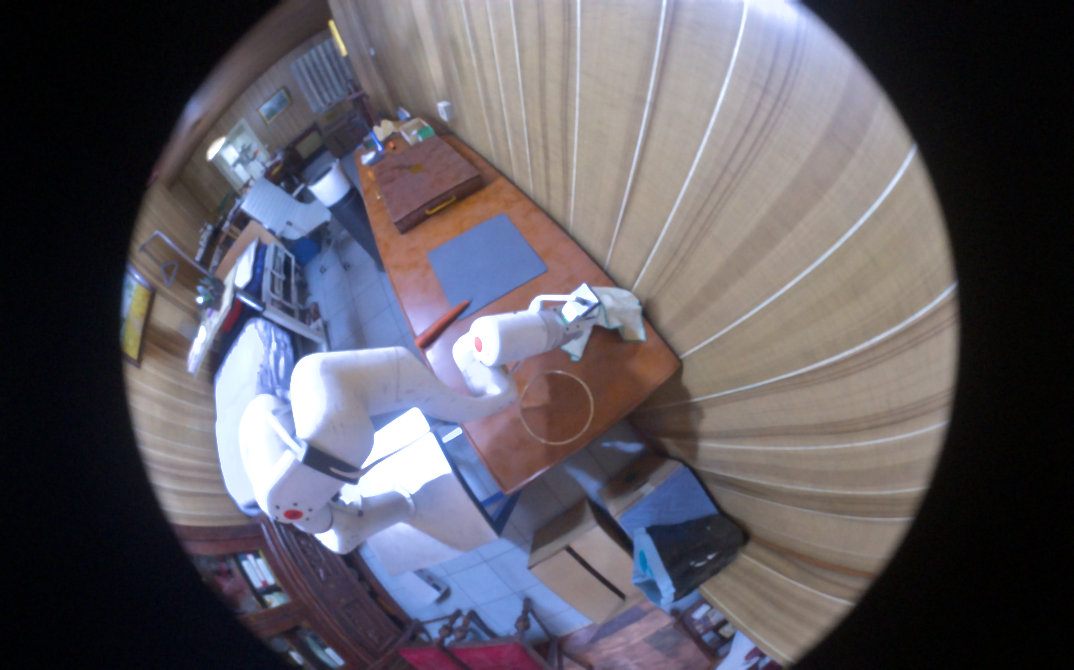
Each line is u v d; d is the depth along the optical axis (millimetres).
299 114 2145
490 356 348
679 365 570
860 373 146
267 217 1080
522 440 532
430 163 797
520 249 695
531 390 569
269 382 896
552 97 381
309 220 1423
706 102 179
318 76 1694
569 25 204
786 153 139
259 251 1226
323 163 2891
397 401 277
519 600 982
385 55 946
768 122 132
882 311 97
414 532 519
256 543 389
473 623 890
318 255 1987
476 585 1027
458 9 272
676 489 781
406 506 526
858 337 142
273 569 361
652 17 120
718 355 446
